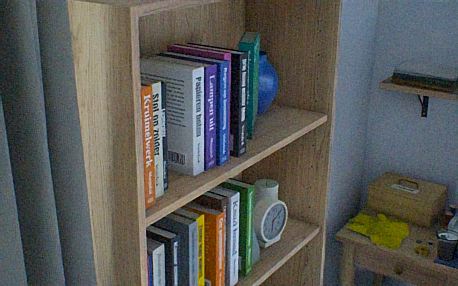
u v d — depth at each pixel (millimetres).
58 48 934
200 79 1269
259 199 1819
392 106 2803
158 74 1296
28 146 881
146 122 1128
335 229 2825
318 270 1890
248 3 1770
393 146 2853
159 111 1174
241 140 1416
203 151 1331
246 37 1526
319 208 1826
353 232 2559
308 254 1894
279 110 1754
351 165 2831
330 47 1666
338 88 2535
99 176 1132
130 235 1129
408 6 2641
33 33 881
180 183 1286
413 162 2820
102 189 1138
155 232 1300
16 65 839
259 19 1764
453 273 2296
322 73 1701
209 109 1311
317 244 1865
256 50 1523
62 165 1003
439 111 2690
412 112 2759
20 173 900
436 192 2652
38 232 929
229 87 1369
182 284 1383
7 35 826
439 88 2473
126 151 1075
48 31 917
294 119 1681
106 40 1029
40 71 913
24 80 845
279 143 1521
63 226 1046
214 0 1162
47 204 914
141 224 1114
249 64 1470
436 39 2614
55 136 982
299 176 1835
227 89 1337
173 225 1348
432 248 2445
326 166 1774
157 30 1484
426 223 2604
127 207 1113
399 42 2705
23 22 817
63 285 971
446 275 2356
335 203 2761
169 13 1508
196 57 1355
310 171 1809
